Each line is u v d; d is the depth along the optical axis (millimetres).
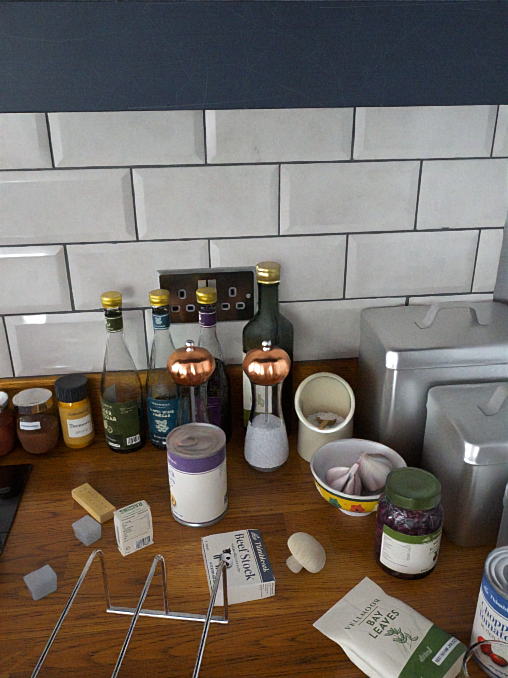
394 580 715
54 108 502
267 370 816
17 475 891
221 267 912
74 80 495
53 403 966
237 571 696
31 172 832
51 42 483
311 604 685
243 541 738
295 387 1001
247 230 895
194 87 507
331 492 774
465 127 867
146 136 827
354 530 790
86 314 923
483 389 811
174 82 504
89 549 763
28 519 813
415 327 881
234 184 865
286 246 910
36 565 740
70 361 949
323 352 989
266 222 892
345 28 501
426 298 972
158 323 879
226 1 484
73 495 846
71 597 568
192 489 772
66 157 827
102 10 478
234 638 646
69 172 837
